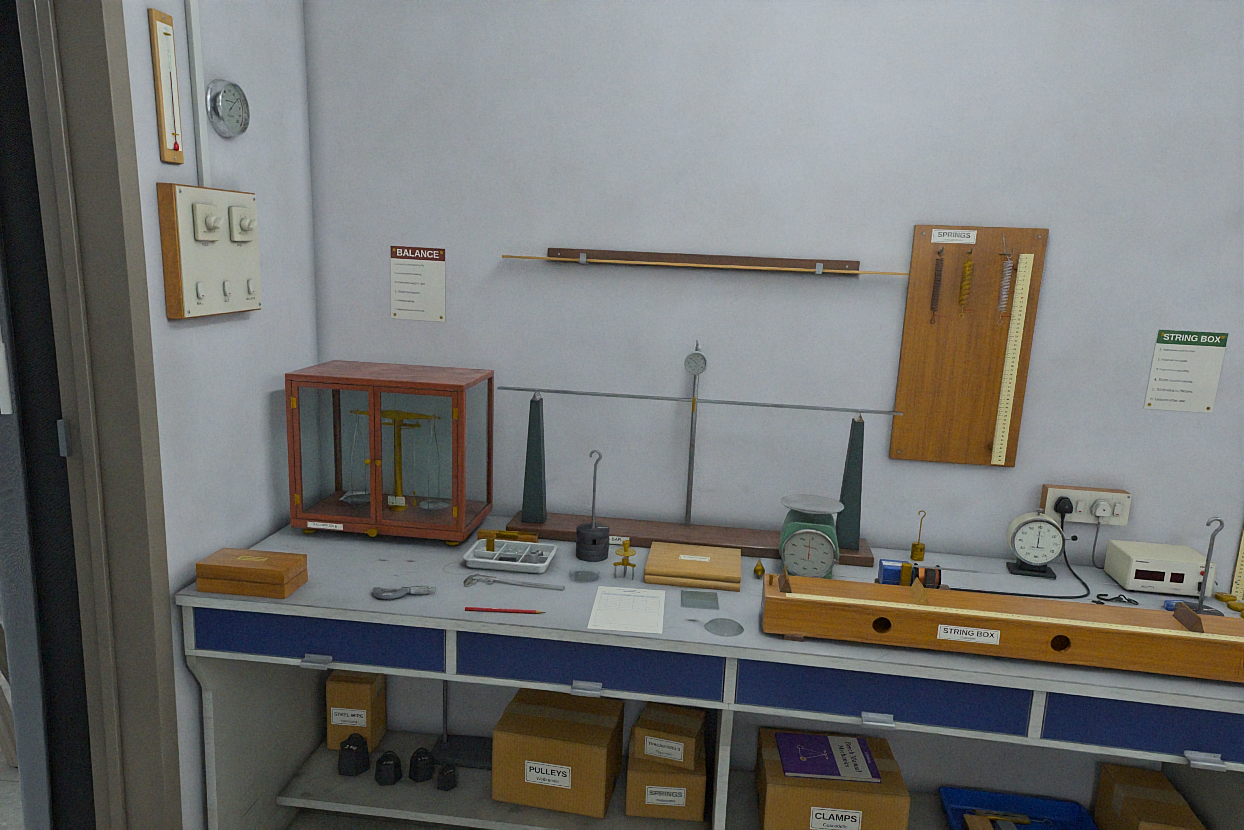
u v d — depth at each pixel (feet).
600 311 7.129
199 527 6.011
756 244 6.858
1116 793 6.873
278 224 6.764
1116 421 6.776
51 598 6.077
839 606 5.305
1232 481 6.757
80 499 5.483
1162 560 6.382
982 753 7.464
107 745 5.780
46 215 5.130
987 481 6.996
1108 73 6.307
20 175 5.504
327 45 6.988
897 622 5.275
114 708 5.717
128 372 5.266
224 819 6.397
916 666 5.163
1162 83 6.278
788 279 6.880
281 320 6.896
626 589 6.066
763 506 7.280
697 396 7.010
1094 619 5.246
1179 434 6.737
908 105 6.515
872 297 6.824
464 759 7.616
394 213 7.190
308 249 7.254
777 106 6.635
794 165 6.703
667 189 6.863
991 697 5.204
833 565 6.184
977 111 6.464
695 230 6.898
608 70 6.743
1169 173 6.386
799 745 7.161
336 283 7.377
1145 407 6.724
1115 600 6.255
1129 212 6.470
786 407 6.701
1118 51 6.272
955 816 7.238
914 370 6.844
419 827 7.395
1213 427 6.696
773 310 6.944
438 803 7.110
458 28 6.828
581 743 6.903
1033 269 6.583
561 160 6.926
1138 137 6.364
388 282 7.316
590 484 7.442
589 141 6.868
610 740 6.994
